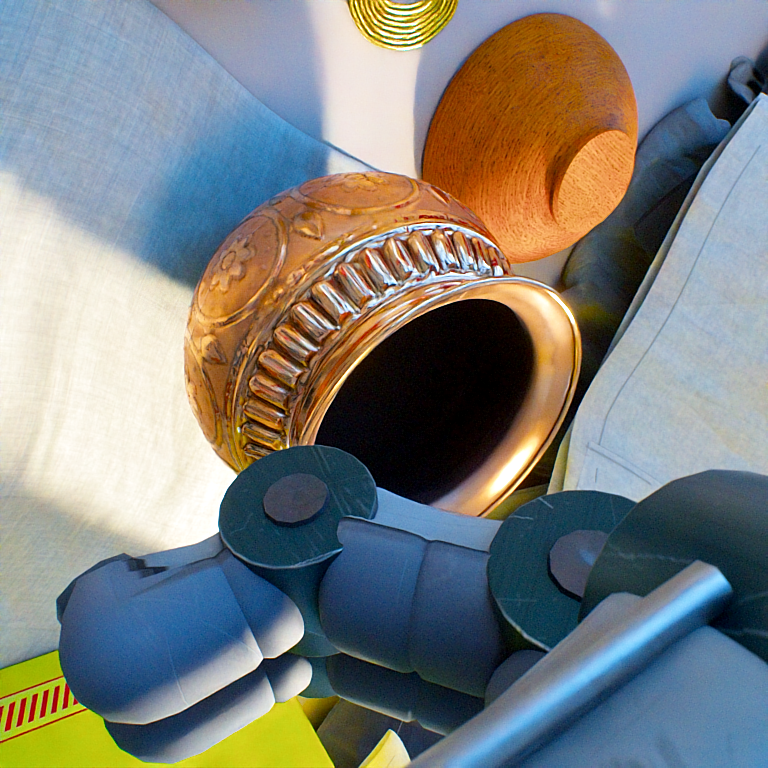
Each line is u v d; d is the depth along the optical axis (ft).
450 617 0.180
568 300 1.422
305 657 0.246
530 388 0.870
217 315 0.735
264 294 0.708
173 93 0.839
